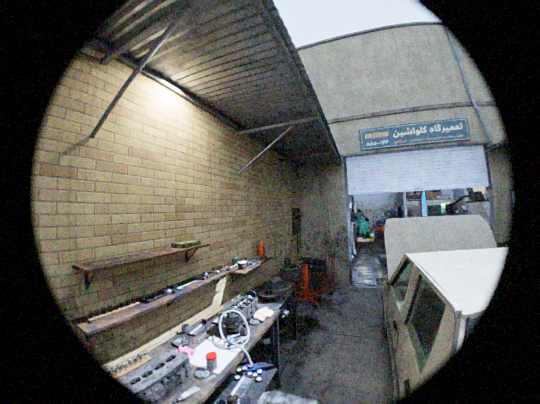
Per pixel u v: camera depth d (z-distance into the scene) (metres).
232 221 2.578
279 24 1.161
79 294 1.034
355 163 5.160
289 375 2.178
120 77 1.341
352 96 5.121
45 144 0.913
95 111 1.190
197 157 2.076
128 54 1.357
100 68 1.197
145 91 1.541
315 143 3.588
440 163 4.412
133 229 1.416
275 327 2.039
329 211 5.207
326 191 5.261
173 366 1.060
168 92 1.758
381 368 2.131
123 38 1.178
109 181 1.276
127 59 1.345
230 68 1.601
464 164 4.203
